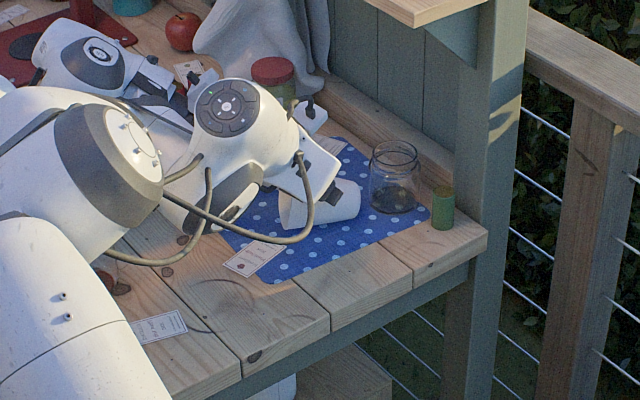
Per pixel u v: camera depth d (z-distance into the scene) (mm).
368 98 1726
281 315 1421
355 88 1750
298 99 1323
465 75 1462
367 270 1486
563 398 1706
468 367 1734
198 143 1207
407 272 1481
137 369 762
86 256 864
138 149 844
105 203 832
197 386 1336
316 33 1780
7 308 744
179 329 1402
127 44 1971
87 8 1980
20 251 760
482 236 1543
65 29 1437
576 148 1469
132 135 851
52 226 797
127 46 1973
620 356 2447
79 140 828
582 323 1603
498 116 1468
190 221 1232
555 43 1473
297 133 1314
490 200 1549
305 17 1730
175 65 1918
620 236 1545
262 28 1732
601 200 1468
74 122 839
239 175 1229
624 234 1549
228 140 1192
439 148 1617
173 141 1244
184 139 1248
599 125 1416
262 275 1481
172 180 1116
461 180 1559
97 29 2015
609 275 1581
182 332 1398
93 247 859
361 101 1720
